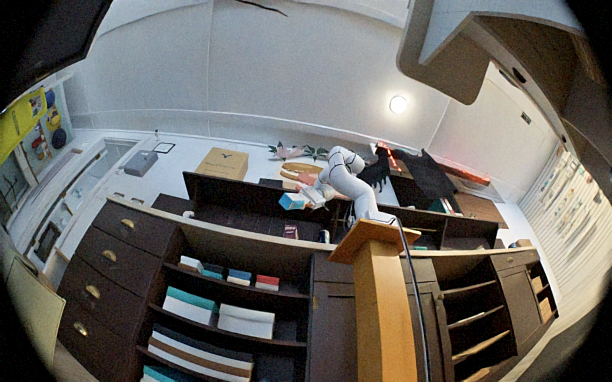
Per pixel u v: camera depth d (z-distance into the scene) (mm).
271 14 1200
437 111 1658
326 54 1436
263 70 1543
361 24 1227
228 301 814
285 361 682
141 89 1546
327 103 1736
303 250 815
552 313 446
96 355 200
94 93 1422
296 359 644
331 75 1559
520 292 668
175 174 1496
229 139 2005
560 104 251
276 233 1279
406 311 383
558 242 1219
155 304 529
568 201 1119
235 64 1495
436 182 1484
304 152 2048
